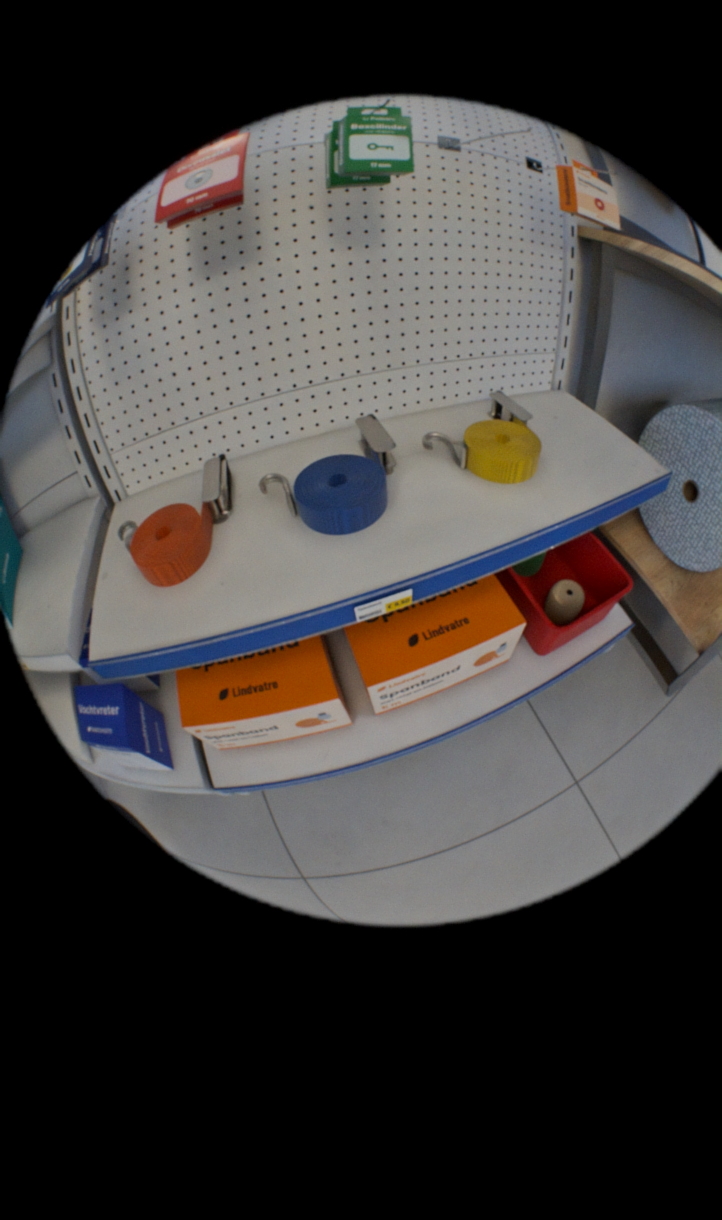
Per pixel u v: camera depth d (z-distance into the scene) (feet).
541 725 2.131
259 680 1.569
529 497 1.521
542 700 2.277
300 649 1.708
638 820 1.234
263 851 1.371
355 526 1.383
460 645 1.712
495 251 1.586
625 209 1.592
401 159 0.720
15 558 1.021
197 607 1.144
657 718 1.935
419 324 1.755
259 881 1.081
